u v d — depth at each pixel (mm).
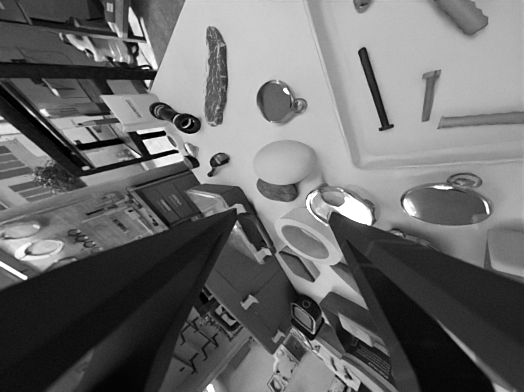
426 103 103
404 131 121
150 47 1465
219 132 287
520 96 84
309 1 103
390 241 52
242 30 158
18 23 1023
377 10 97
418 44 94
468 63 88
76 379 1816
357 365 343
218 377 4972
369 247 54
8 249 1479
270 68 162
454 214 124
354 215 174
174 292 53
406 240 52
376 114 126
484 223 126
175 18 1091
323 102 149
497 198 113
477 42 82
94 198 1817
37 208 1581
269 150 159
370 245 54
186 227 59
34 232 1567
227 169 352
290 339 5712
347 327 360
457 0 76
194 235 53
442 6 80
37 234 1579
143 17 1289
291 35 135
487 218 116
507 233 116
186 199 1856
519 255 101
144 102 345
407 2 89
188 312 54
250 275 420
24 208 1533
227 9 155
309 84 148
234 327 505
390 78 110
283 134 200
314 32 108
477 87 90
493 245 111
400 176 144
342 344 426
